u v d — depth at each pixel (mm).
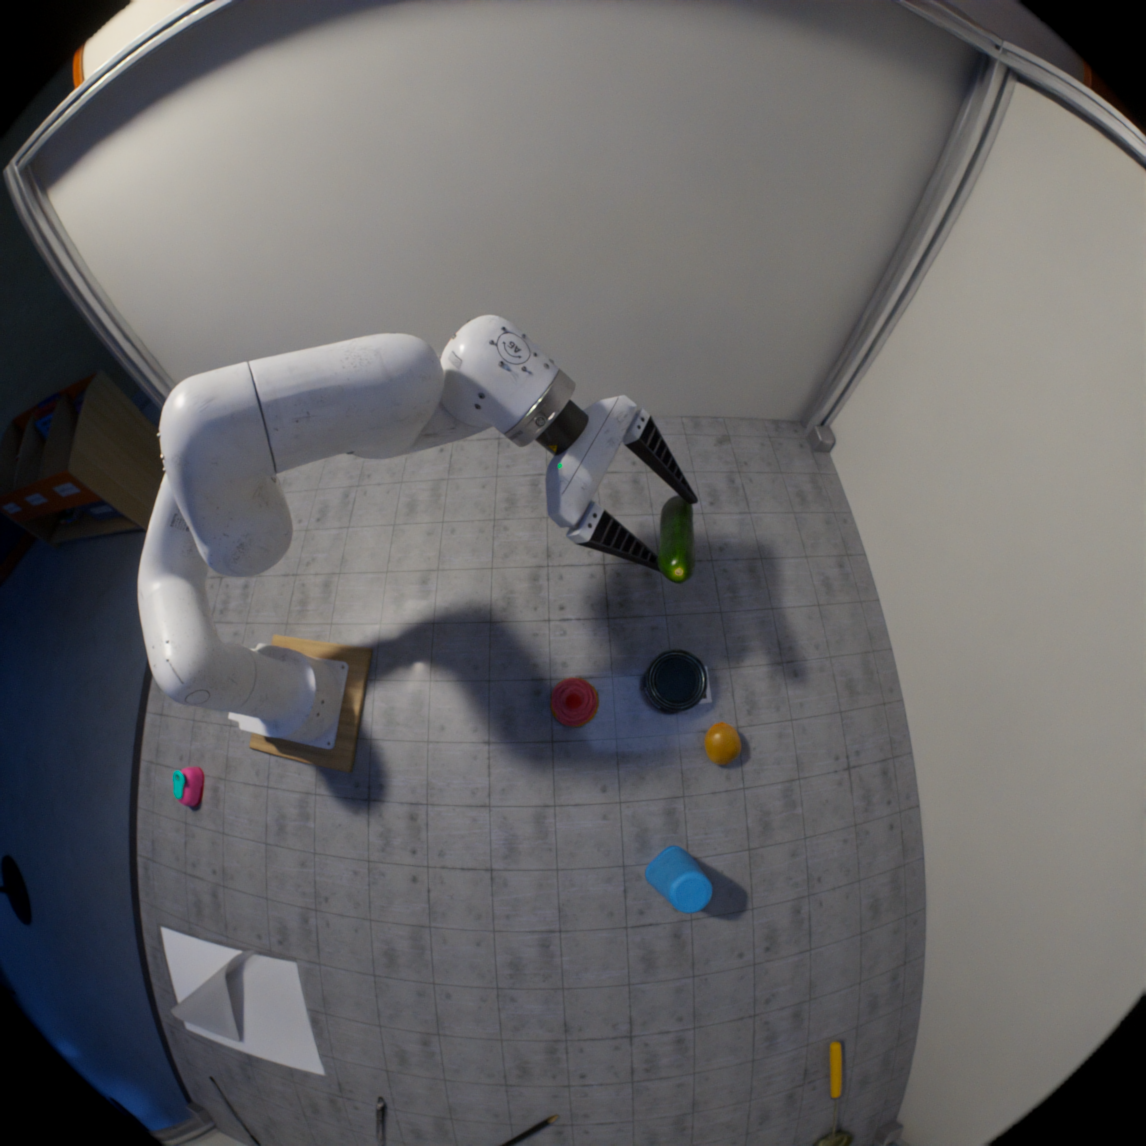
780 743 557
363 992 396
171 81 168
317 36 202
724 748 518
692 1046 371
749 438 786
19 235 620
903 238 428
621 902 470
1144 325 152
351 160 349
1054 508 313
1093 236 171
